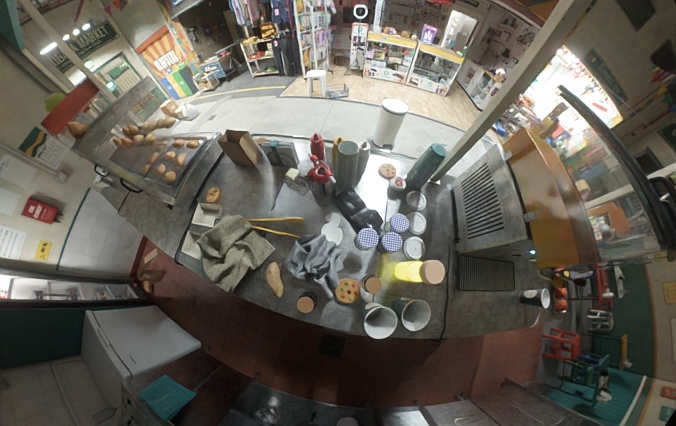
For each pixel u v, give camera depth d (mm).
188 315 1066
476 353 857
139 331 568
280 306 436
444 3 1552
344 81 2783
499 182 333
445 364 868
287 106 2367
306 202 588
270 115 2272
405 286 456
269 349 1009
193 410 291
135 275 1152
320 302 444
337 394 823
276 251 512
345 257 503
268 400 685
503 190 315
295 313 428
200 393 428
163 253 1330
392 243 436
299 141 1968
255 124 2187
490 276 435
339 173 520
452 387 732
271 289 459
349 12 2391
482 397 514
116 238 925
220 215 549
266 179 635
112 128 183
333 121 2140
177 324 1002
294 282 470
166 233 530
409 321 354
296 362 966
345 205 557
